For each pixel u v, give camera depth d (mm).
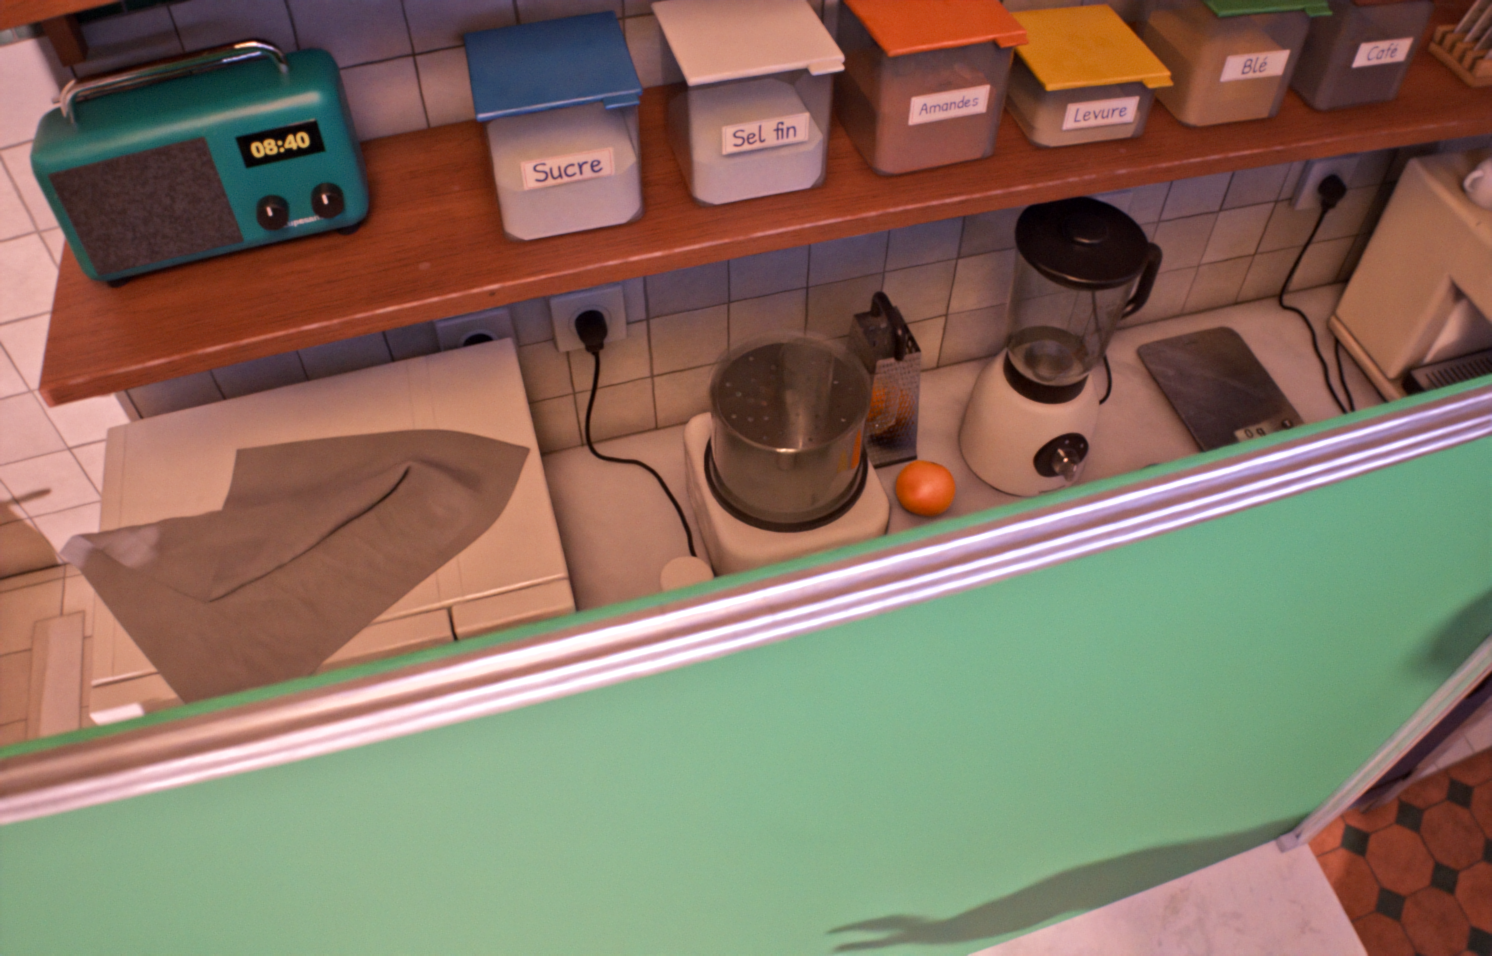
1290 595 682
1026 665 632
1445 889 1969
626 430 1500
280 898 594
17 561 1346
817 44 910
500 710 460
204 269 948
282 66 857
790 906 864
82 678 1271
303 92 851
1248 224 1537
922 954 1152
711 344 1422
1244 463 516
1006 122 1075
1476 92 1147
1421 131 1101
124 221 872
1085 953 1226
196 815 498
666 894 757
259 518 1075
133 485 1114
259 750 432
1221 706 809
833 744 636
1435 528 681
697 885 760
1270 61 1028
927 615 548
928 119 975
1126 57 1016
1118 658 668
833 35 1125
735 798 656
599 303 1298
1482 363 1507
